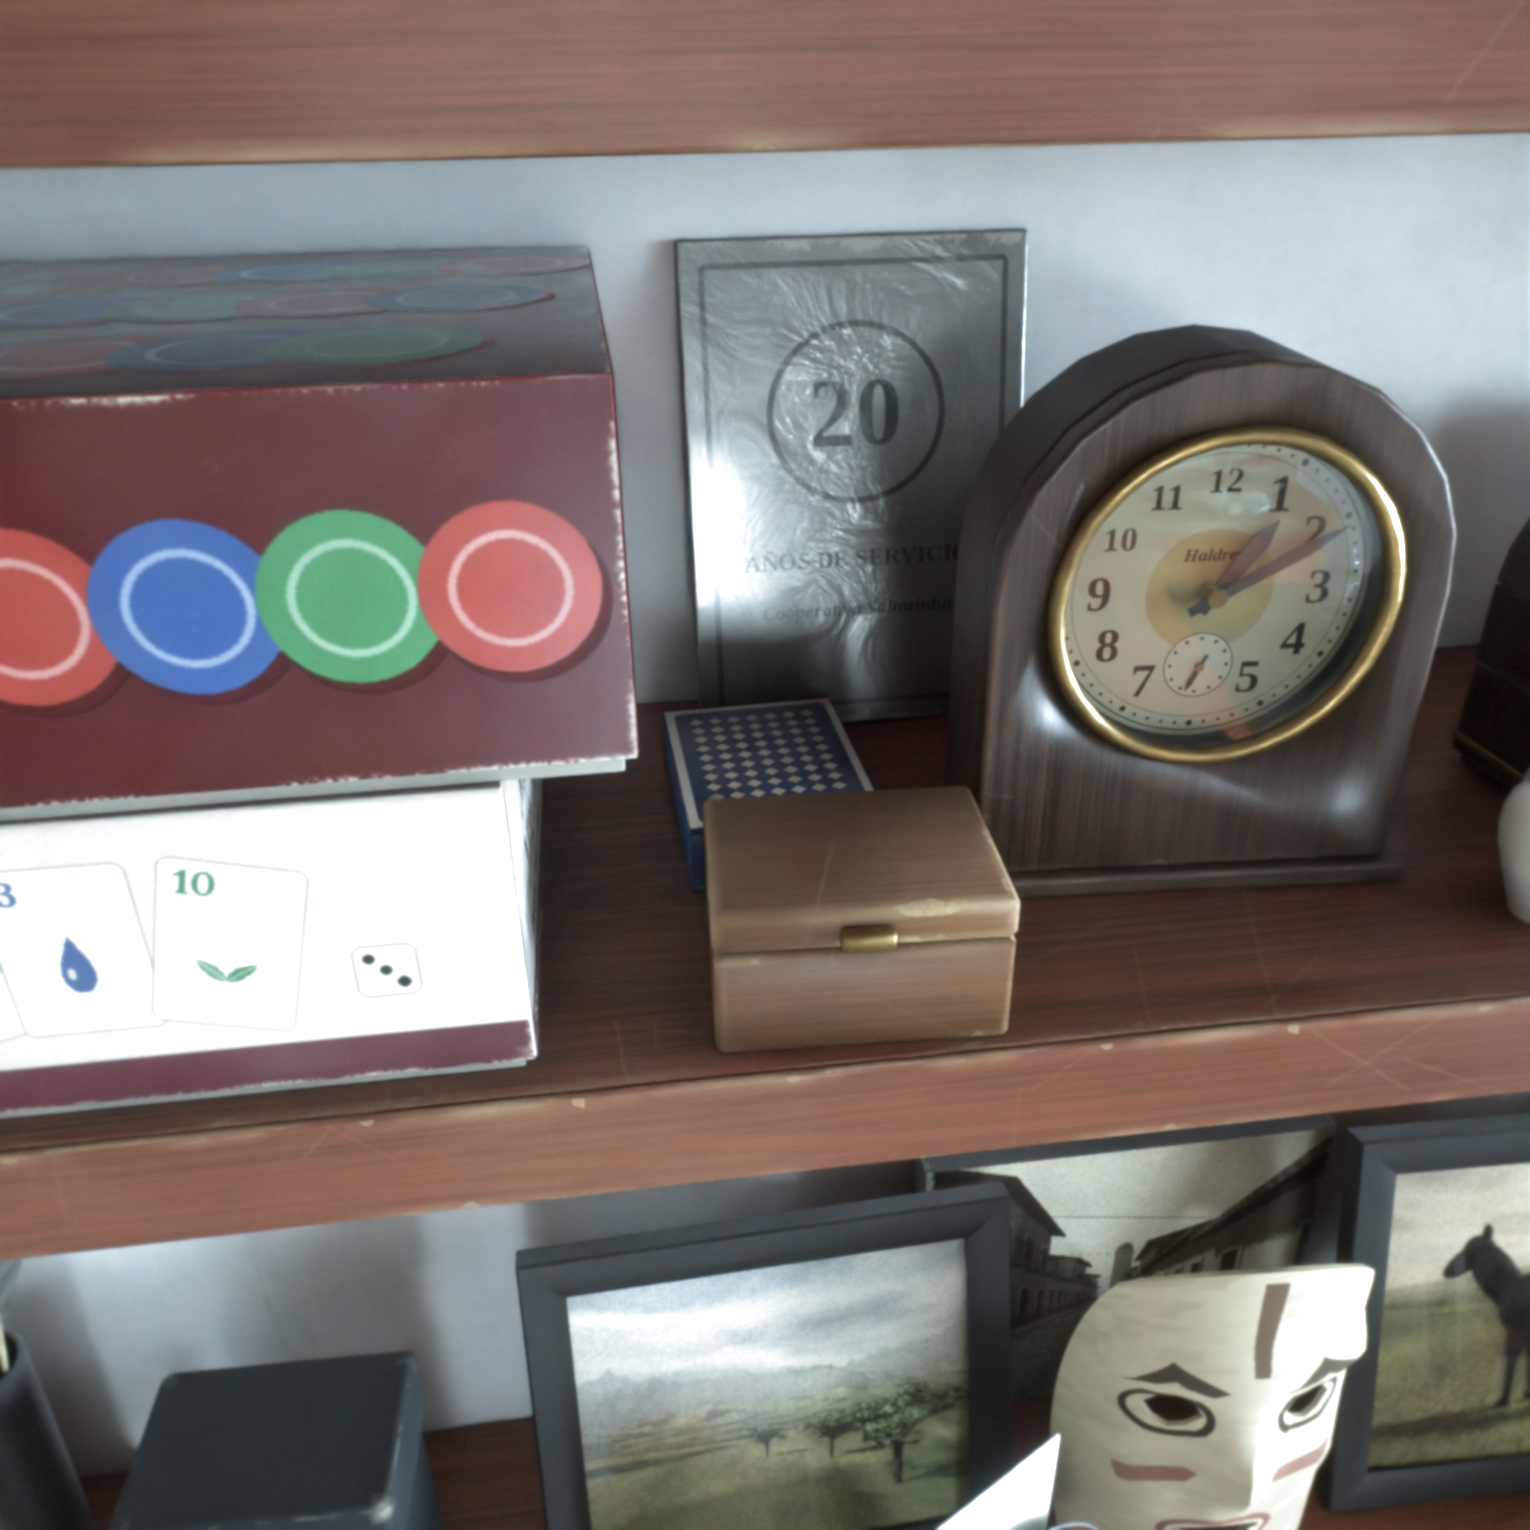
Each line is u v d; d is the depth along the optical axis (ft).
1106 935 1.442
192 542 0.969
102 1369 2.519
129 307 1.258
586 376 0.954
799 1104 1.266
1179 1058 1.305
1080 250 1.762
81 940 1.119
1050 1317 2.652
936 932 1.225
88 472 0.935
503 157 0.845
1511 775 1.679
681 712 1.757
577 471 0.985
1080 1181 2.472
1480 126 0.914
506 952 1.184
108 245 1.604
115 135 0.807
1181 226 1.765
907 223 1.716
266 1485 1.954
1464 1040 1.346
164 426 0.928
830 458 1.784
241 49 0.794
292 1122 1.204
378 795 1.095
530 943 1.265
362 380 0.943
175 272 1.480
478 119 0.829
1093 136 0.883
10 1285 2.063
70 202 1.577
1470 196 1.797
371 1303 2.531
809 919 1.206
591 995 1.361
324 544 0.984
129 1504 1.931
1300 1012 1.320
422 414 0.949
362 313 1.214
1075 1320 2.667
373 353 1.034
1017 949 1.421
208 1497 1.939
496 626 1.035
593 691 1.074
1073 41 0.853
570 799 1.729
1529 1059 1.373
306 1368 2.128
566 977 1.389
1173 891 1.516
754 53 0.832
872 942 1.200
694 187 1.661
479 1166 1.249
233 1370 2.126
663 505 1.853
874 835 1.322
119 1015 1.160
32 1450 2.188
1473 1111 2.691
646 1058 1.273
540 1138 1.242
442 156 0.837
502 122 0.831
